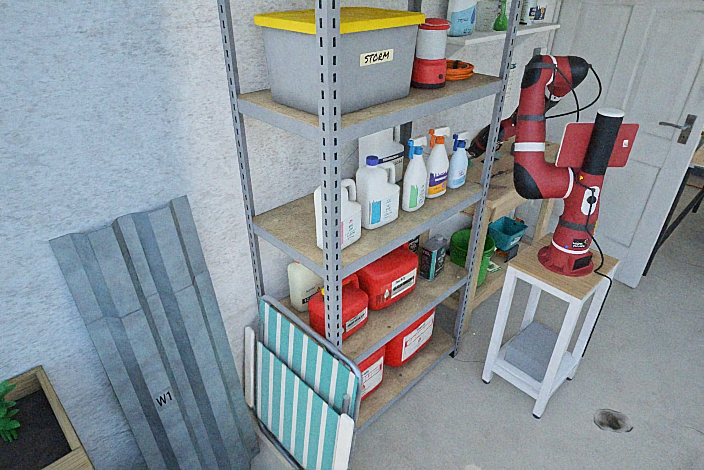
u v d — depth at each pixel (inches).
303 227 59.87
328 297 53.49
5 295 44.22
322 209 47.73
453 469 70.14
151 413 56.04
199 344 57.48
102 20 41.14
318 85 40.97
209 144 53.65
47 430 44.73
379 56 47.03
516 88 102.57
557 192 65.08
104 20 41.25
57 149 42.58
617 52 96.10
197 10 46.74
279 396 66.80
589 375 86.35
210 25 48.29
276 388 66.85
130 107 45.77
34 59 38.70
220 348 62.26
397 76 50.50
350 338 65.62
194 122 51.25
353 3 60.66
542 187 64.54
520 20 86.30
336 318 55.13
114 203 48.37
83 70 41.60
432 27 52.64
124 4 41.88
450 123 88.79
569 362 81.41
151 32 44.45
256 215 62.52
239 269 64.58
